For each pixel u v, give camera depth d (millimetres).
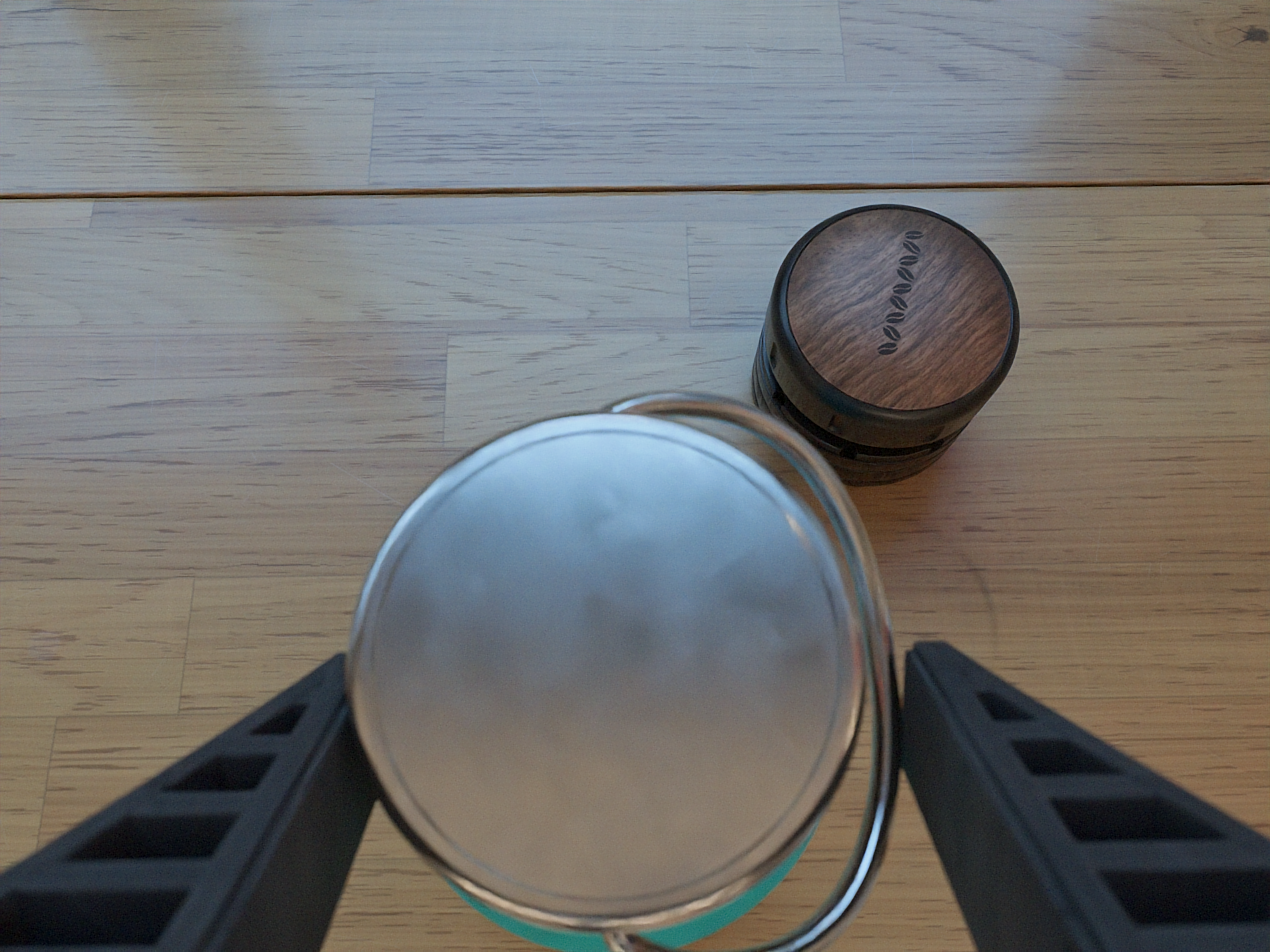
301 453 350
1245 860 88
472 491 120
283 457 349
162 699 324
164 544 339
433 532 118
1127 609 335
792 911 306
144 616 332
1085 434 354
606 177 385
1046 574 339
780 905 306
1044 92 398
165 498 344
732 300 369
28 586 335
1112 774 100
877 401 292
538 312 367
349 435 352
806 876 309
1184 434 354
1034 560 340
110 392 356
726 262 374
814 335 296
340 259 373
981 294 297
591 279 371
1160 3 412
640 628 115
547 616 115
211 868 88
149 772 317
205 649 329
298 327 364
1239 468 351
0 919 86
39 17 405
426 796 109
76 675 326
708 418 137
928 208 382
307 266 372
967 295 296
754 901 157
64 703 323
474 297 369
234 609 333
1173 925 88
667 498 120
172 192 381
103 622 331
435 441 351
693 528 118
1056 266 374
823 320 295
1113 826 98
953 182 385
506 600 116
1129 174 387
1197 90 399
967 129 393
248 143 388
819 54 403
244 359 360
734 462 121
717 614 115
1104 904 82
